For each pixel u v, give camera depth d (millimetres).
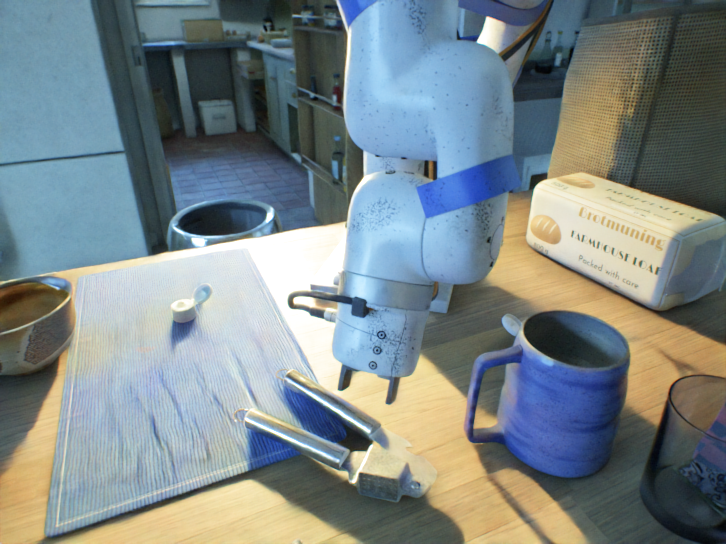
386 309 379
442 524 383
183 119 5126
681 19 681
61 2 1783
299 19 2660
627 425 470
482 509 394
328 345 582
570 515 389
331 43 2476
